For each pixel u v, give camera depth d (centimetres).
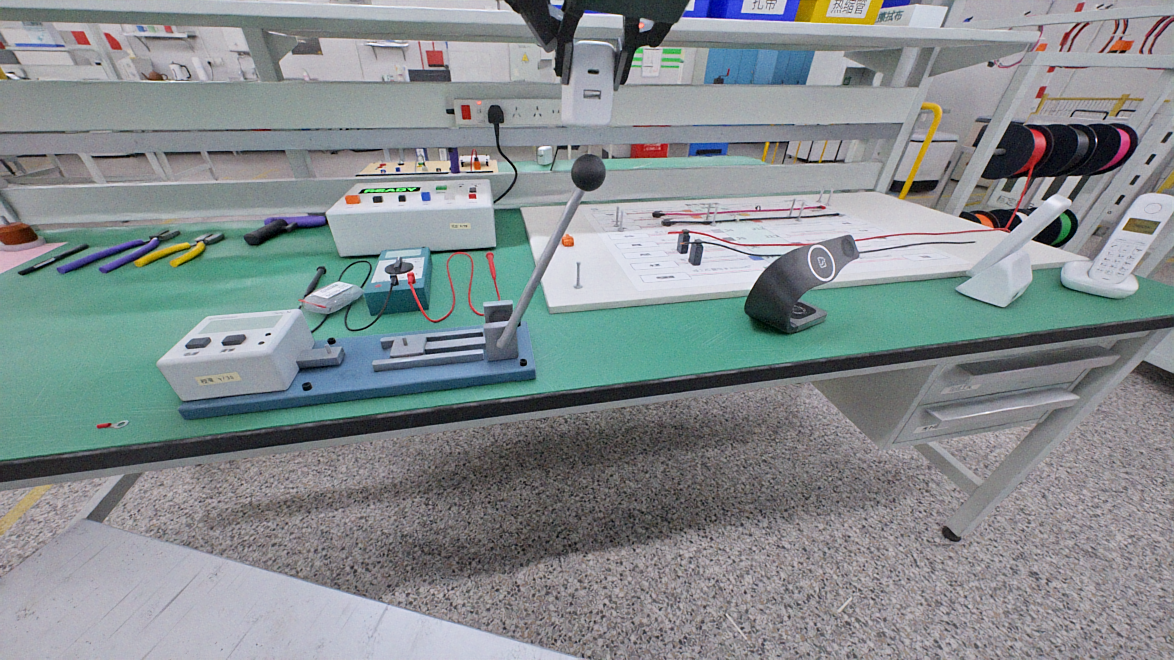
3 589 36.7
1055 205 64.4
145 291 70.5
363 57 604.6
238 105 86.9
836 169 125.1
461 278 76.5
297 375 49.3
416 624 34.9
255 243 88.7
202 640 33.7
